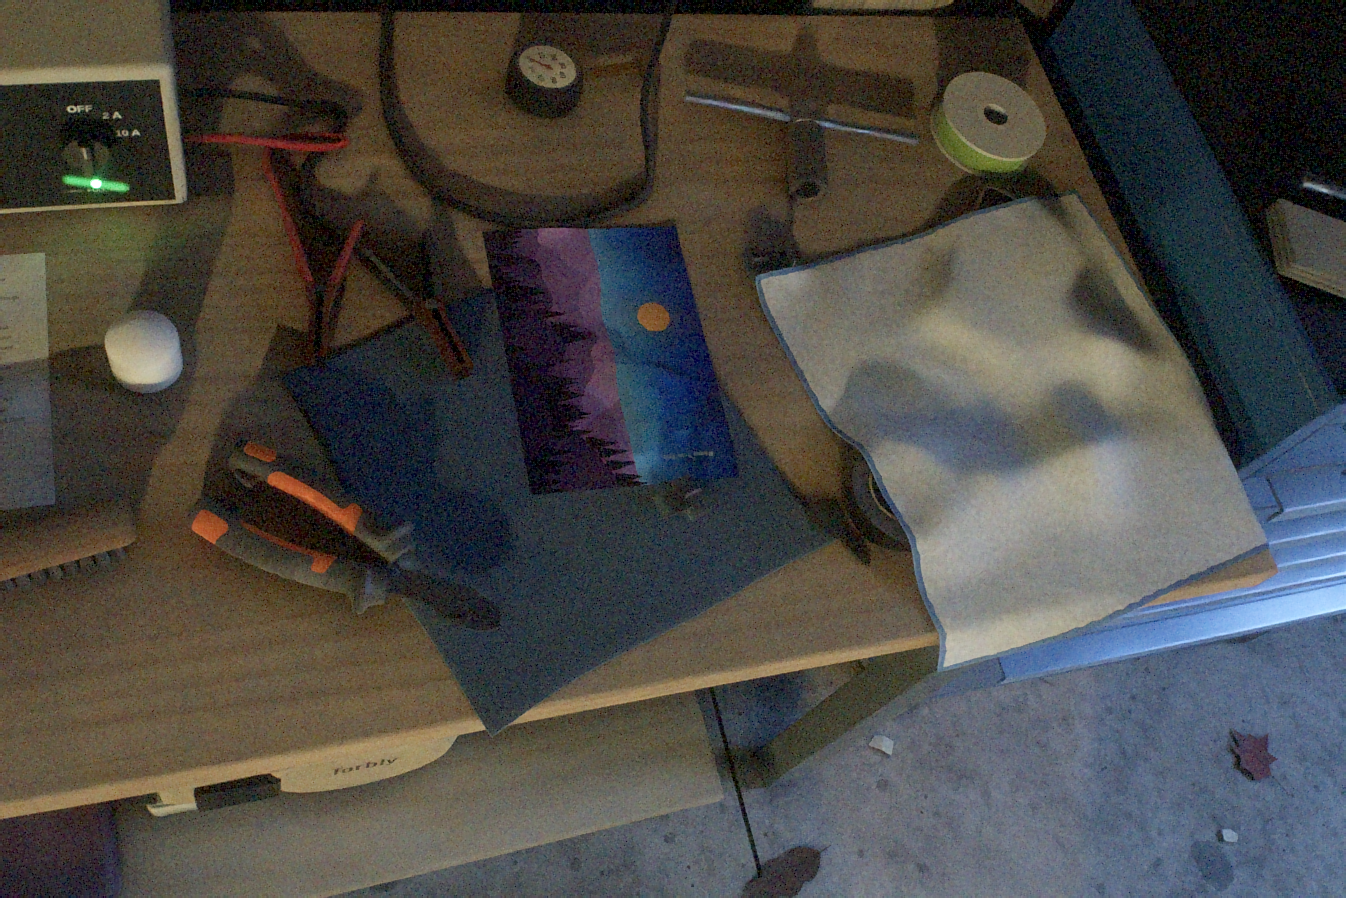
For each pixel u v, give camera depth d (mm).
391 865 1438
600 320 865
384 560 731
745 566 807
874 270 952
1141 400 960
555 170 918
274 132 867
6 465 713
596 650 754
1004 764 1792
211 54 884
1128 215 1107
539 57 928
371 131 890
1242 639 1999
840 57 1053
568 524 788
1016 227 999
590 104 956
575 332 855
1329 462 1063
